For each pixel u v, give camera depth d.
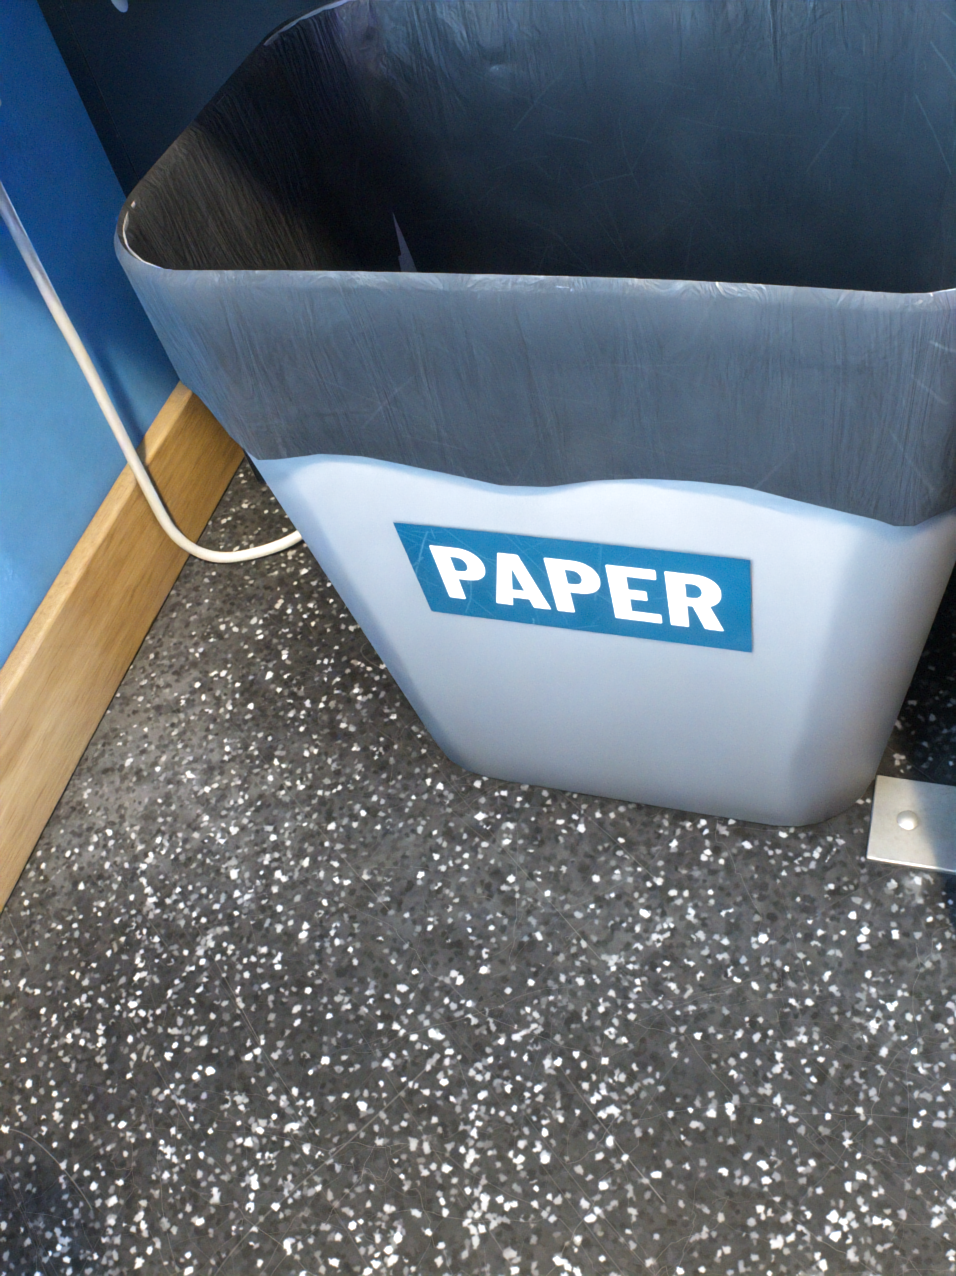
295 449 0.329
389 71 0.395
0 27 0.457
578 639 0.385
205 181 0.341
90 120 0.523
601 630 0.374
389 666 0.455
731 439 0.275
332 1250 0.406
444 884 0.490
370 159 0.416
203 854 0.521
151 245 0.319
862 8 0.331
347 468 0.336
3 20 0.458
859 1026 0.420
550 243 0.431
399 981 0.467
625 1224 0.394
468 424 0.300
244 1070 0.455
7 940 0.511
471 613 0.388
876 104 0.352
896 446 0.263
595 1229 0.395
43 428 0.527
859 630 0.338
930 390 0.247
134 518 0.583
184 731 0.565
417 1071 0.443
